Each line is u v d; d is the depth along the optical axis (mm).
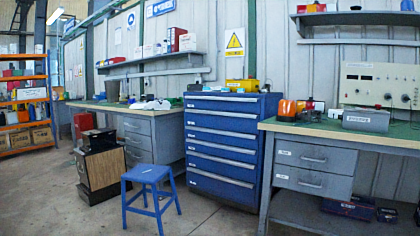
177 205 1604
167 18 2516
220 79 2221
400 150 785
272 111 1597
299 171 1104
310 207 1374
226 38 2077
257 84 1698
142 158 1926
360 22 1308
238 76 2095
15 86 8021
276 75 1871
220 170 1733
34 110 3041
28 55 2598
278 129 1099
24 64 12220
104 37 3383
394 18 1077
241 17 1951
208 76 2295
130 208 1362
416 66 1042
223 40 2105
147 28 2763
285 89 1831
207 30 2194
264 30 1841
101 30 3535
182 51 2093
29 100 2720
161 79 2737
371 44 1359
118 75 3342
